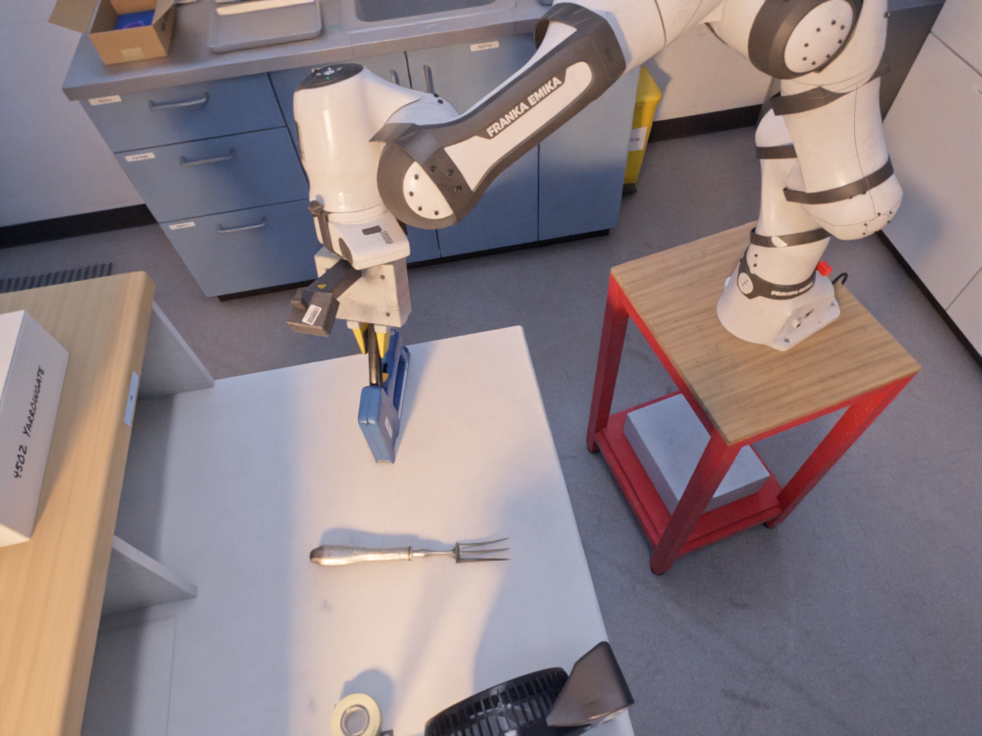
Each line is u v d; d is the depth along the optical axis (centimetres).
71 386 70.4
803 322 114.4
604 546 172.2
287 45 157.5
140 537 85.3
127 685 74.5
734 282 112.7
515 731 55.7
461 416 93.5
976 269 184.7
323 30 160.9
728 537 171.8
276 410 95.8
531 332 215.7
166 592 76.9
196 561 82.9
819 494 177.4
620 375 203.7
